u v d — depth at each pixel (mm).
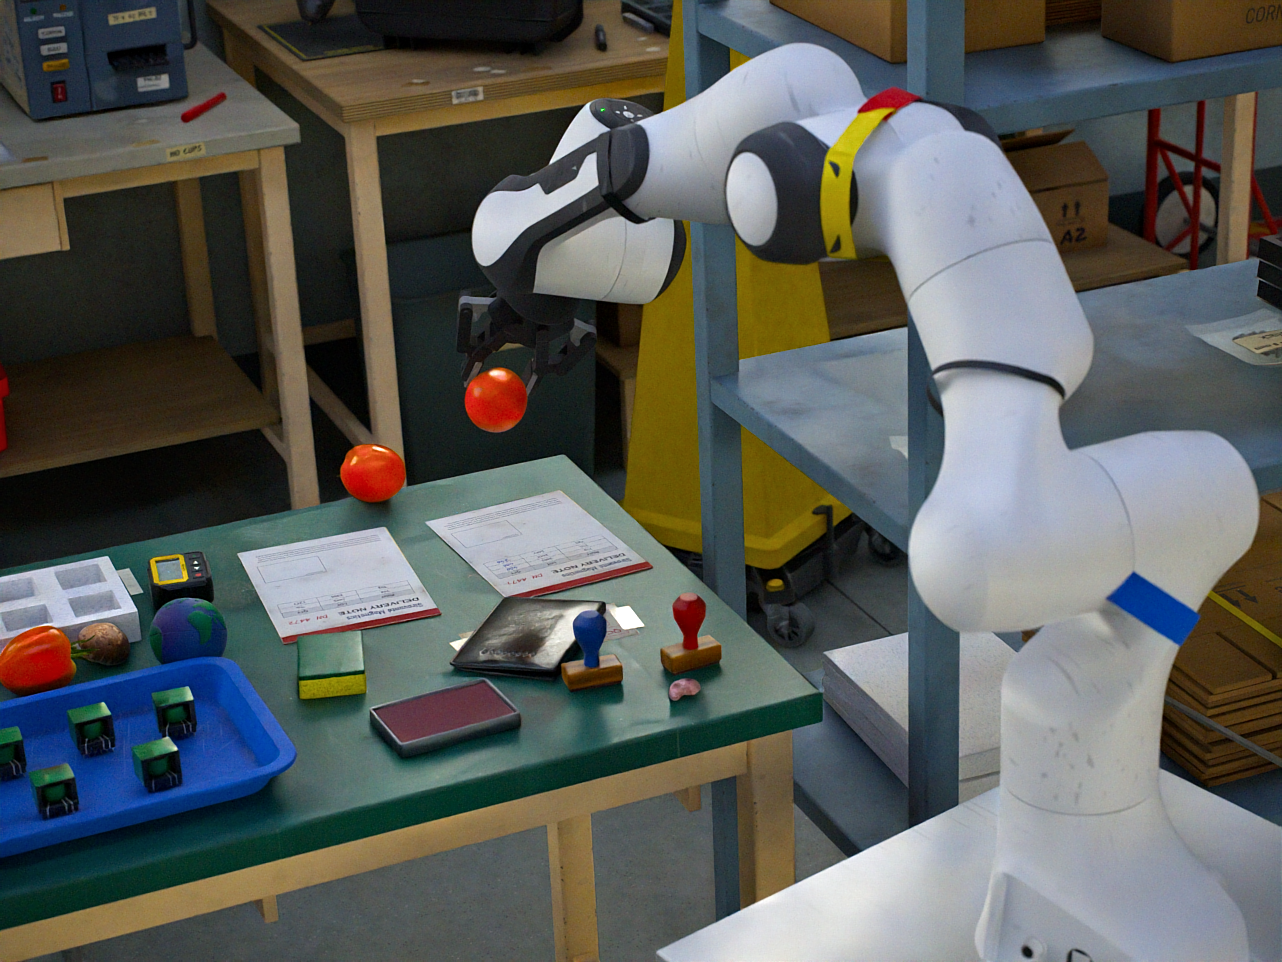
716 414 2628
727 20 2403
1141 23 2223
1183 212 5438
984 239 1769
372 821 2108
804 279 3972
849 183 1823
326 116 4107
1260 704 2565
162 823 2089
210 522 4472
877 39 2244
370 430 4824
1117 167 5531
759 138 1862
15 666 2262
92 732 2182
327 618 2411
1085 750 1775
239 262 4809
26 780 2157
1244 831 2030
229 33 4564
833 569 4072
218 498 4564
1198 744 2577
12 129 4040
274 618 2415
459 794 2133
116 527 4468
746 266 3848
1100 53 2236
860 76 2198
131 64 4065
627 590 2445
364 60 4147
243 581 2495
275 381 4836
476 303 2415
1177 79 2169
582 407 4407
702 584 2450
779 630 3953
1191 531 1738
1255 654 2593
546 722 2217
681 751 2208
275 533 2594
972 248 1769
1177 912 1791
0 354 4688
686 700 2243
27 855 2052
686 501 4024
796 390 2569
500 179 4962
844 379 2591
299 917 3332
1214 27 2199
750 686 2262
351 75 4064
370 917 3326
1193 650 2606
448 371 4274
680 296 3927
